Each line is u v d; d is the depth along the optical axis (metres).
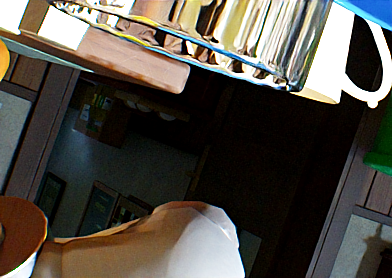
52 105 2.712
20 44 1.140
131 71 0.970
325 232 3.171
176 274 0.074
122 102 4.805
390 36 3.243
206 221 0.079
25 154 2.682
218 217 0.081
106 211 5.120
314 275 3.162
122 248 0.075
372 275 3.290
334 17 0.532
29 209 0.079
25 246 0.075
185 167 4.550
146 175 4.882
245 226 3.549
